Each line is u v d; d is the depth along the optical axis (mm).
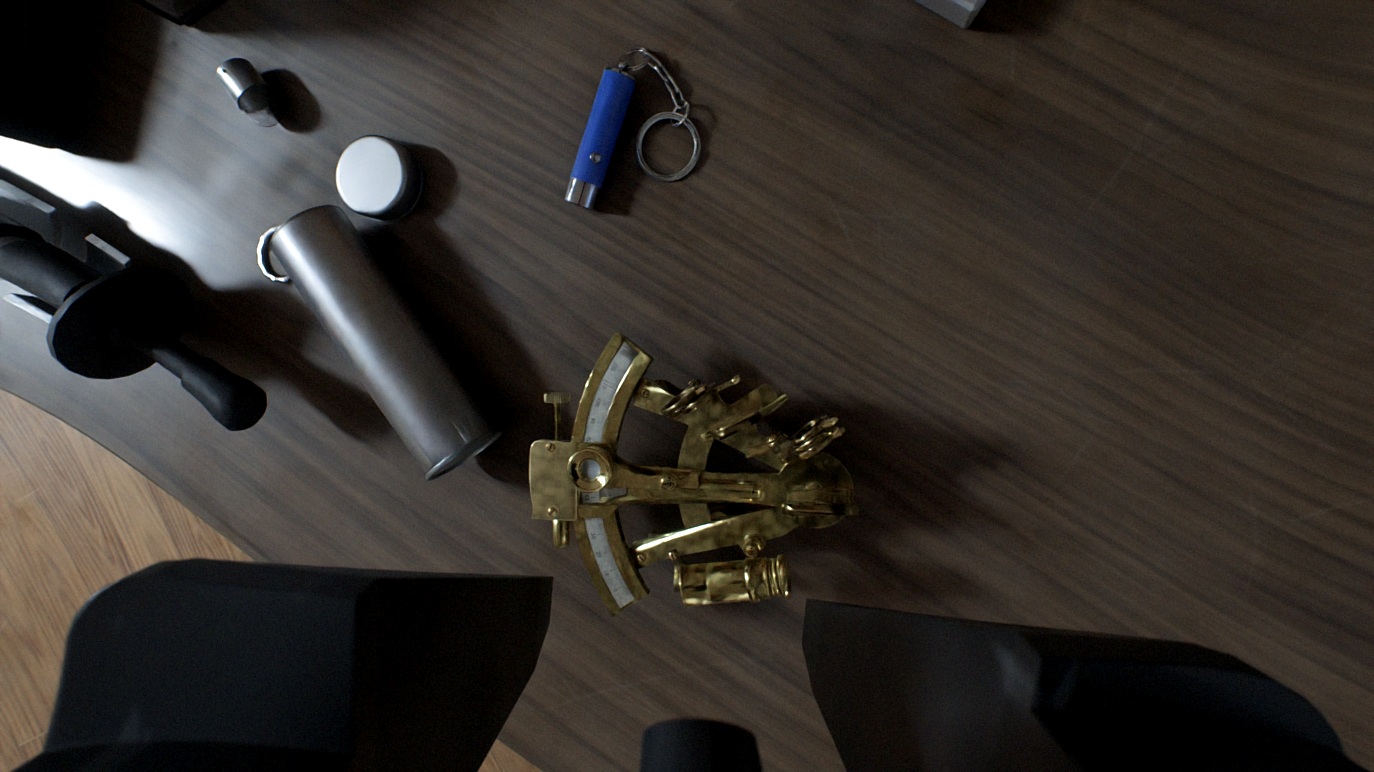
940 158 258
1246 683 74
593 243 285
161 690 73
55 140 324
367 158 288
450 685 99
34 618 1306
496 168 290
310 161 306
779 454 243
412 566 314
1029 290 256
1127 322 251
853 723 119
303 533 323
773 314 274
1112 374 253
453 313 300
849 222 266
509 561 304
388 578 80
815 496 242
